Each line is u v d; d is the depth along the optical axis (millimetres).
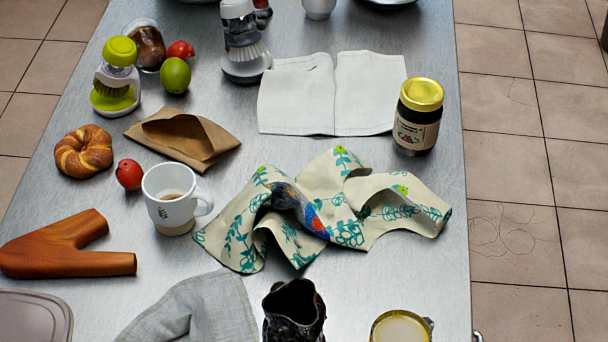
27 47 2941
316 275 1118
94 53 1471
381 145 1312
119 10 1576
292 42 1509
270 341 905
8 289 934
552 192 2472
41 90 2757
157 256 1132
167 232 1152
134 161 1200
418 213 1204
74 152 1234
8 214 1177
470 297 1097
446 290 1105
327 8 1532
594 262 2270
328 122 1334
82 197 1209
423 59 1484
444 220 1165
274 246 1153
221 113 1357
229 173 1256
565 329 2100
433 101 1208
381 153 1299
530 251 2297
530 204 2432
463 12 3183
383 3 1542
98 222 1136
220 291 1091
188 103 1374
